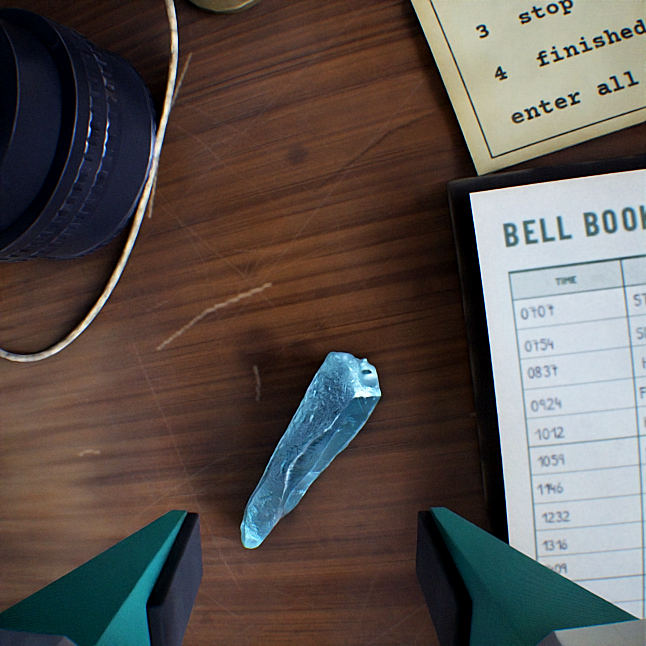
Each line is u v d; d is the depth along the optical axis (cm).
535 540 15.5
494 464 16.4
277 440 18.4
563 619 6.2
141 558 8.3
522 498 15.6
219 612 19.3
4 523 21.7
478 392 16.4
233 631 19.2
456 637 7.9
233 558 19.0
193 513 10.8
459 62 16.3
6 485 21.6
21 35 14.7
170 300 19.2
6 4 20.8
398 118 17.0
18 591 21.8
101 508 20.3
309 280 17.9
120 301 19.7
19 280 20.9
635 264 14.5
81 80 15.5
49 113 15.0
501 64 16.0
